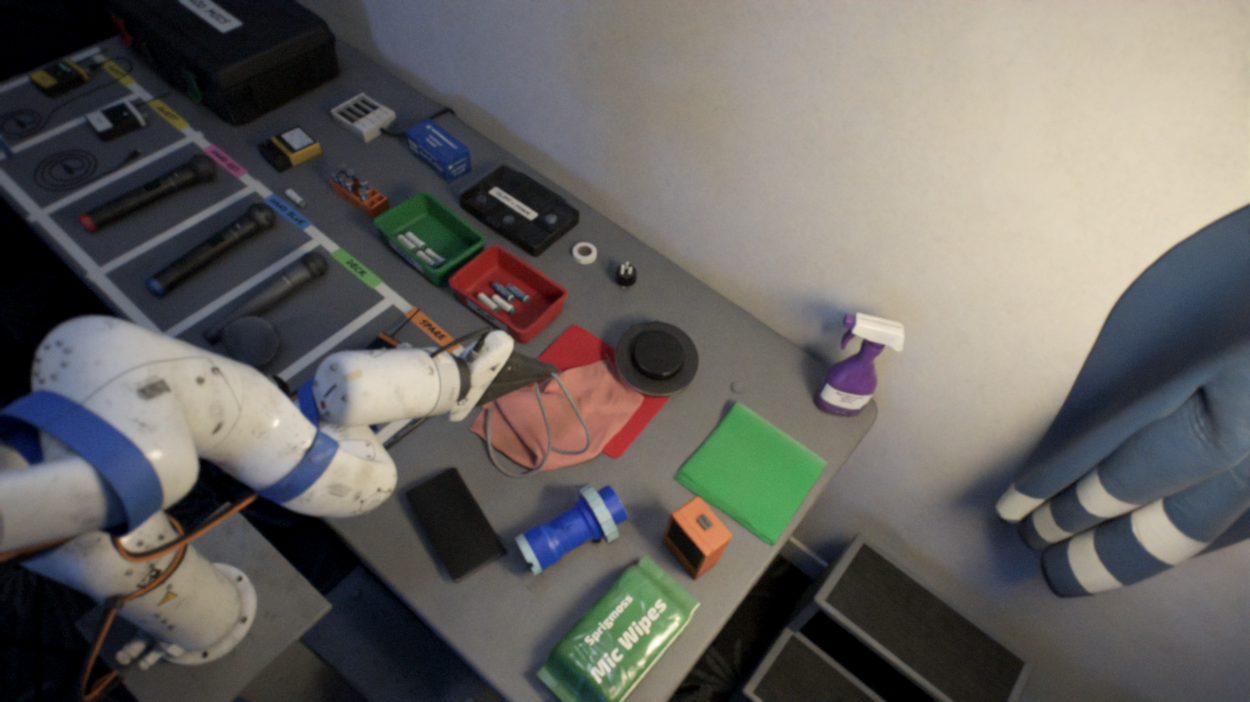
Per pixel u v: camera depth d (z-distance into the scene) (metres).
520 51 1.328
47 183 1.337
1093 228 0.857
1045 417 1.071
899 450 1.330
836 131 1.004
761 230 1.214
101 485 0.449
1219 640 1.113
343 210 1.377
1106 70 0.748
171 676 0.871
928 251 1.027
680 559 1.042
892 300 1.124
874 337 1.069
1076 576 0.984
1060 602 1.298
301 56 1.480
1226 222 0.759
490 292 1.298
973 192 0.928
